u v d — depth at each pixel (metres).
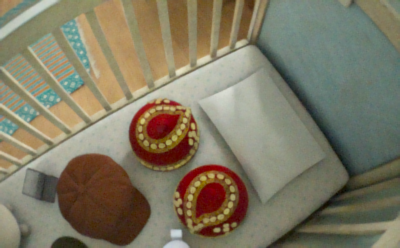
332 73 0.617
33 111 1.261
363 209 0.451
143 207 0.640
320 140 0.731
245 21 1.505
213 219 0.560
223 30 1.473
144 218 0.632
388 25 0.372
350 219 0.526
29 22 0.355
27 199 0.642
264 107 0.717
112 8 1.543
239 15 0.725
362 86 0.533
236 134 0.691
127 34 1.456
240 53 0.835
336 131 0.715
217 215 0.564
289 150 0.672
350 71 0.550
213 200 0.546
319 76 0.674
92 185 0.557
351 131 0.647
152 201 0.663
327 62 0.614
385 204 0.375
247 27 1.487
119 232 0.602
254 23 0.807
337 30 0.521
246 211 0.605
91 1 0.409
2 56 0.367
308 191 0.676
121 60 1.388
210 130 0.737
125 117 0.746
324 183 0.684
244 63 0.820
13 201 0.635
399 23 0.344
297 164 0.668
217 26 0.720
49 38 1.450
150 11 1.526
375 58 0.454
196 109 0.759
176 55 1.401
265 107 0.717
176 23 1.488
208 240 0.628
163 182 0.682
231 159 0.708
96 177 0.565
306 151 0.678
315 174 0.693
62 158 0.696
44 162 0.688
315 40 0.613
